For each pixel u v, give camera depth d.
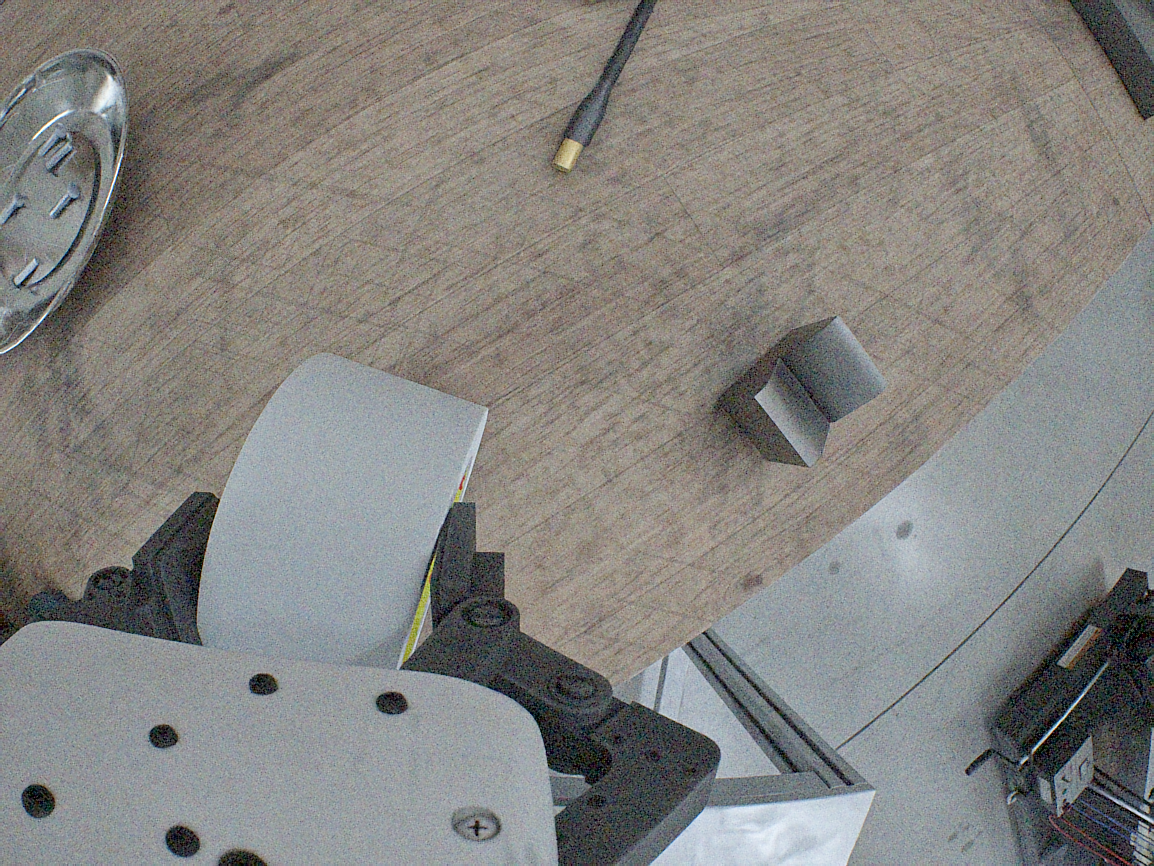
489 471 0.243
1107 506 1.314
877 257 0.259
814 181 0.255
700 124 0.249
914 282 0.261
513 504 0.244
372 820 0.057
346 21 0.232
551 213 0.244
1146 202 0.287
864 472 0.260
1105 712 1.132
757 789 0.468
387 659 0.132
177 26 0.221
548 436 0.245
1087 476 1.299
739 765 1.201
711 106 0.250
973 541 1.251
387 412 0.155
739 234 0.252
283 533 0.131
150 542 0.119
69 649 0.072
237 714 0.069
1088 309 1.293
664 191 0.248
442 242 0.239
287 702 0.074
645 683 1.174
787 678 1.206
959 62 0.265
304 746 0.066
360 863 0.051
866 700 1.230
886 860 1.261
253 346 0.232
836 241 0.257
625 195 0.247
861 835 1.246
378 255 0.237
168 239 0.226
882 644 1.230
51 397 0.220
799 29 0.254
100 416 0.224
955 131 0.264
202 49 0.224
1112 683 1.129
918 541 1.233
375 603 0.132
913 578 1.234
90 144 0.202
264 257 0.232
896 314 0.260
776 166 0.253
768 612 1.197
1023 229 0.270
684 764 0.089
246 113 0.228
